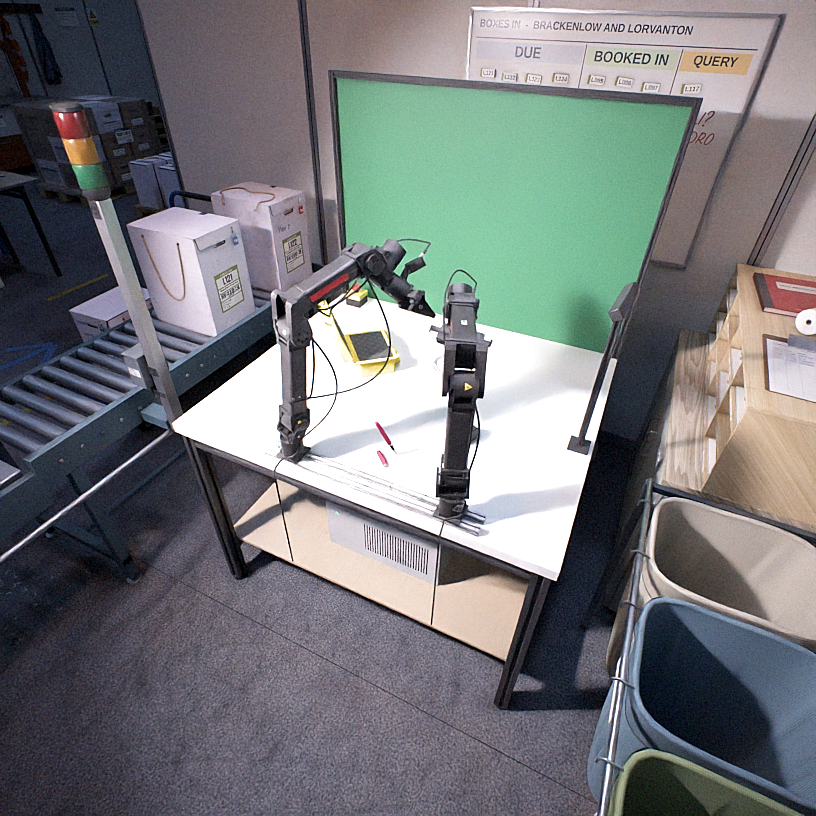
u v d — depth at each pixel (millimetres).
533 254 1784
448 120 1655
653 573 1188
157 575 2036
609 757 883
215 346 2030
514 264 1834
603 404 1638
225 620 1894
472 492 1328
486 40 1923
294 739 1592
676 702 1304
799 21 1555
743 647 1110
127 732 1598
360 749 1575
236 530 1932
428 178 1792
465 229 1839
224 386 1671
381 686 1722
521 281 1859
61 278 4176
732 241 1955
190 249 1881
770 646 1077
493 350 1883
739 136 1771
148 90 8383
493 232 1801
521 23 1846
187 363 1921
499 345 1912
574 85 1881
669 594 1170
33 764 1526
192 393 2987
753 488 1360
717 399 1592
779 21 1556
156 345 1568
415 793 1489
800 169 1746
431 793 1490
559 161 1582
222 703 1670
